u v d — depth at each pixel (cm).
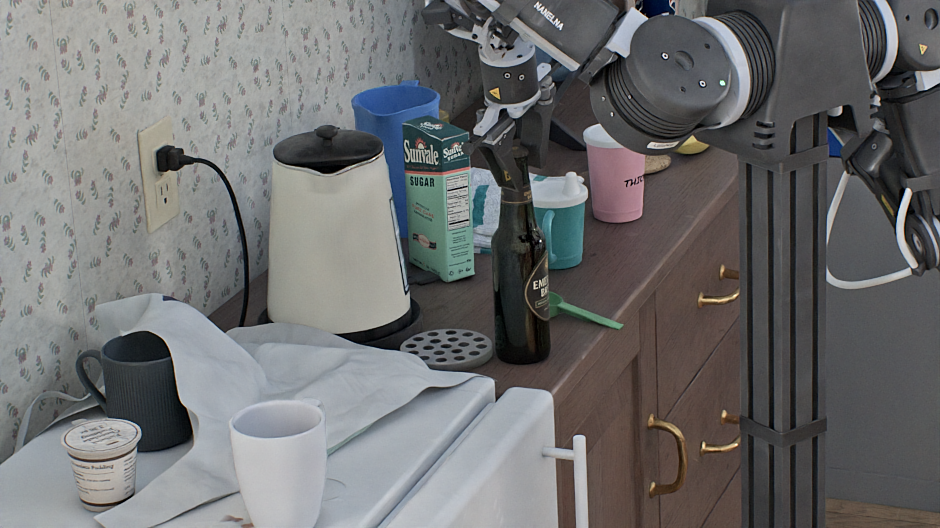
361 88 316.2
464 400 239.7
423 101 298.2
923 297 384.3
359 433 233.1
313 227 256.6
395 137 290.4
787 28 222.5
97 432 220.3
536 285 254.4
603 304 272.6
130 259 262.1
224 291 283.9
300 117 299.4
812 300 238.9
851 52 228.3
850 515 396.8
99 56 252.1
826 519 395.8
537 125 251.4
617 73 219.4
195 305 277.3
